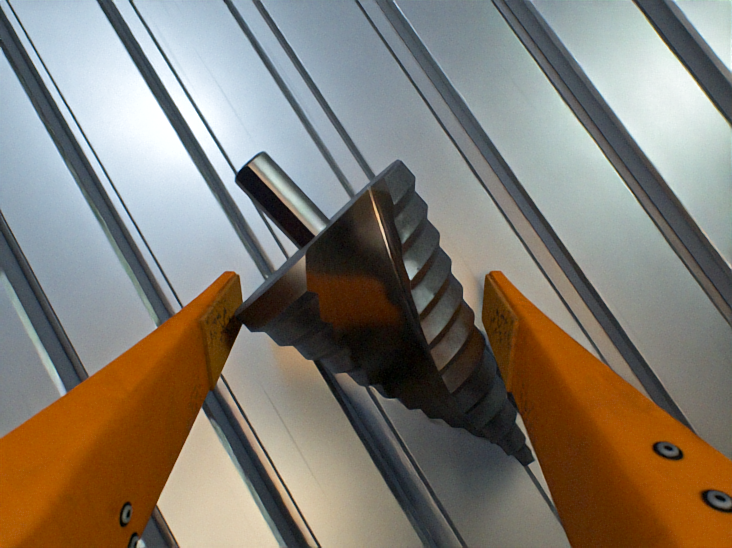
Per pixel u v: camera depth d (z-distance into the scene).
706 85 0.175
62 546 0.064
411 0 0.175
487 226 0.164
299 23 0.176
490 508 0.154
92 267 0.171
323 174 0.170
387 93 0.172
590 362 0.092
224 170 0.185
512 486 0.155
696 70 0.175
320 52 0.175
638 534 0.062
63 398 0.083
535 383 0.101
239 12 0.191
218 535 0.158
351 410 0.165
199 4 0.180
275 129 0.173
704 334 0.156
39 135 0.178
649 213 0.163
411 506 0.164
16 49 0.192
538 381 0.099
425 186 0.167
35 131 0.178
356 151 0.171
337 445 0.159
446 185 0.167
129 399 0.084
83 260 0.172
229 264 0.168
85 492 0.069
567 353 0.096
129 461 0.081
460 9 0.173
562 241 0.162
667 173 0.163
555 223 0.163
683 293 0.158
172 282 0.169
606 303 0.159
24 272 0.185
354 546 0.156
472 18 0.173
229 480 0.160
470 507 0.155
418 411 0.159
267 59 0.189
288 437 0.161
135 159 0.175
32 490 0.063
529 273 0.162
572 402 0.083
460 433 0.157
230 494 0.160
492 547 0.153
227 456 0.161
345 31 0.175
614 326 0.160
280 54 0.188
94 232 0.172
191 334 0.109
